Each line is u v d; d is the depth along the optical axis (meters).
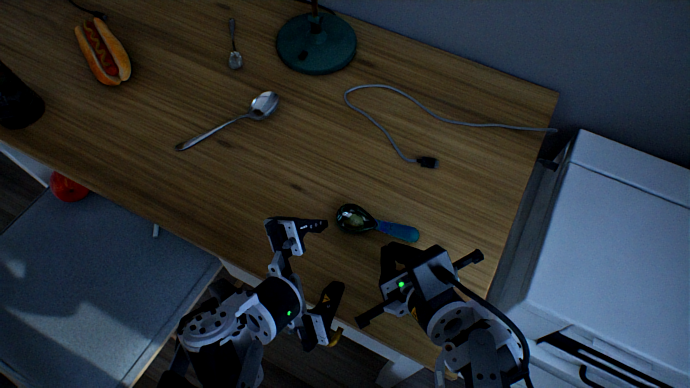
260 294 0.481
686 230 0.700
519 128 0.754
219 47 0.842
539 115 0.771
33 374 0.824
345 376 1.270
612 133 0.837
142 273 0.915
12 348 0.845
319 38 0.809
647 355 0.614
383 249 0.595
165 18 0.878
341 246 0.659
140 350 0.850
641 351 0.616
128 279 0.909
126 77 0.782
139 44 0.845
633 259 0.677
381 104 0.781
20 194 1.535
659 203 0.721
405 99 0.786
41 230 0.949
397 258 0.590
